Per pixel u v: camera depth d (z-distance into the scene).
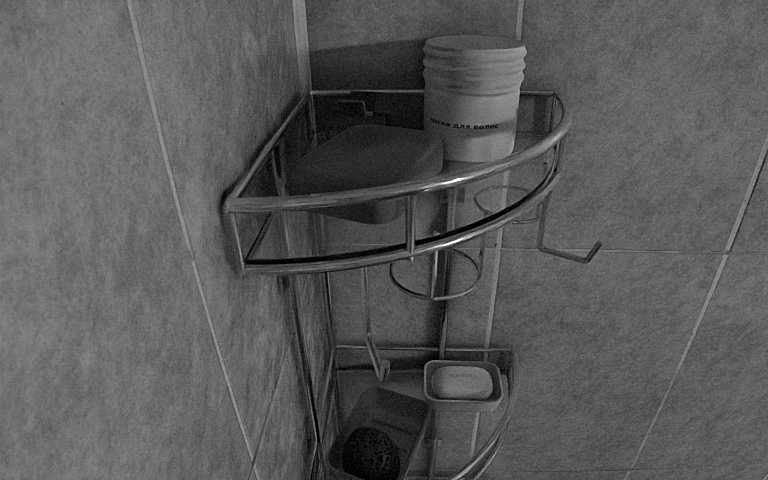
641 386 0.588
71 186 0.123
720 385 0.582
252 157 0.281
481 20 0.374
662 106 0.400
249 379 0.279
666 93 0.393
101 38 0.133
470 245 0.489
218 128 0.228
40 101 0.110
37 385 0.110
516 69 0.320
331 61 0.399
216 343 0.231
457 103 0.329
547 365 0.575
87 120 0.129
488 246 0.489
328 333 0.552
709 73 0.381
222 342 0.237
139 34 0.155
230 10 0.236
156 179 0.170
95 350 0.134
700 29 0.363
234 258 0.254
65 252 0.121
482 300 0.526
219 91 0.227
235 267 0.255
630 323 0.533
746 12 0.352
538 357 0.569
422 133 0.320
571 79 0.394
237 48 0.249
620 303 0.518
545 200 0.332
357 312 0.546
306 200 0.224
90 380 0.131
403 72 0.401
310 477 0.419
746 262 0.480
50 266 0.115
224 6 0.228
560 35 0.375
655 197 0.447
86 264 0.130
